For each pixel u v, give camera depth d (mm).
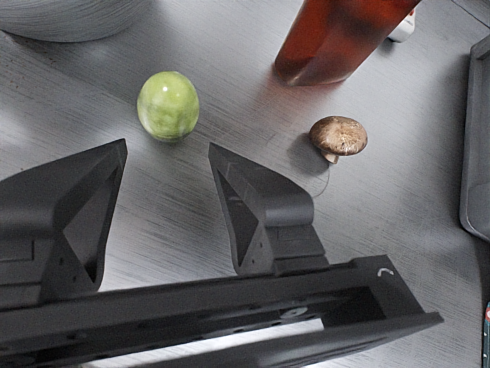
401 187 243
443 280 229
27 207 61
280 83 232
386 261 84
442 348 209
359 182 229
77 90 175
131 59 194
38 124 162
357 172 232
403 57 300
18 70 167
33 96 166
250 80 223
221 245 177
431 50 322
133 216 165
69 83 175
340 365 180
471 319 227
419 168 258
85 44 186
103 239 102
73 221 99
